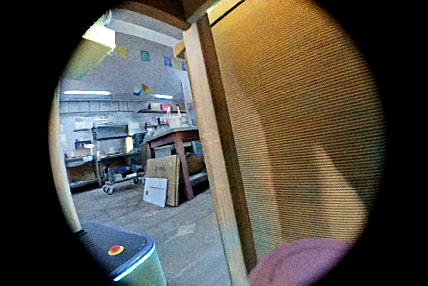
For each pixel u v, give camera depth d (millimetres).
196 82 218
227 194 207
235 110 287
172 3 171
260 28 231
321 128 198
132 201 1850
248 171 286
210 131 212
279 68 223
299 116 215
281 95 228
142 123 5158
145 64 3231
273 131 244
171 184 1476
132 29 2030
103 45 468
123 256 370
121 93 4327
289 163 233
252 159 277
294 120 220
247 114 271
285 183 241
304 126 212
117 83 3709
